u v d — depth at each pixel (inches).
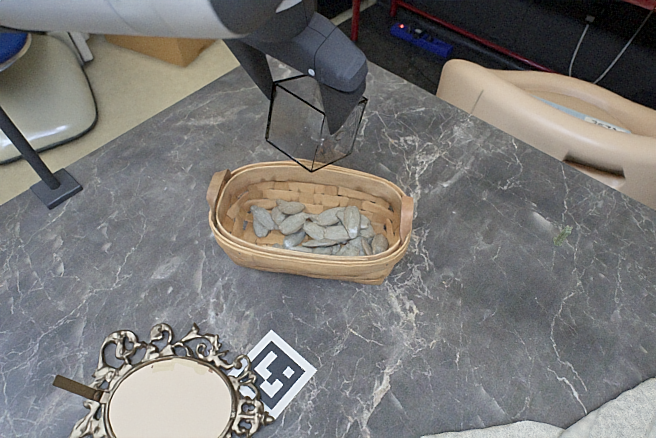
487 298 23.93
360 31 90.10
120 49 85.53
